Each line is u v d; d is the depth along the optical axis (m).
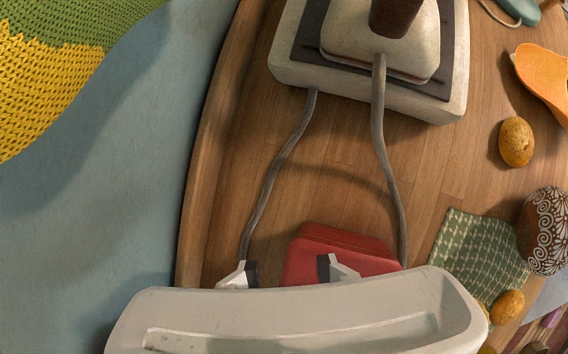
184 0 0.165
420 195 0.270
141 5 0.075
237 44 0.252
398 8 0.102
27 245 0.085
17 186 0.076
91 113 0.125
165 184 0.243
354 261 0.215
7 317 0.055
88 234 0.145
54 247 0.110
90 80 0.114
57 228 0.113
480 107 0.239
